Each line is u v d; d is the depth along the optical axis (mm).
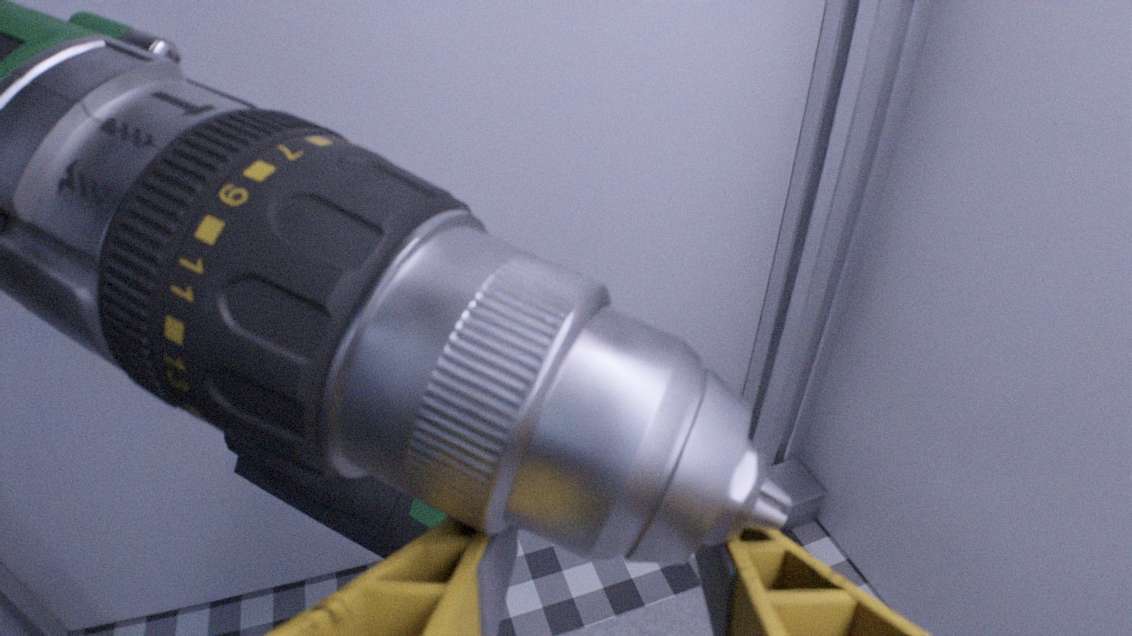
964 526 326
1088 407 247
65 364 265
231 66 227
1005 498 297
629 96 297
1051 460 269
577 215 324
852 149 315
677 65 296
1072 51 225
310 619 69
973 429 311
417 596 77
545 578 418
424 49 251
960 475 324
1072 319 249
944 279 313
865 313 376
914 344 342
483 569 86
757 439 454
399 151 272
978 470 311
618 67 286
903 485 368
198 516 344
